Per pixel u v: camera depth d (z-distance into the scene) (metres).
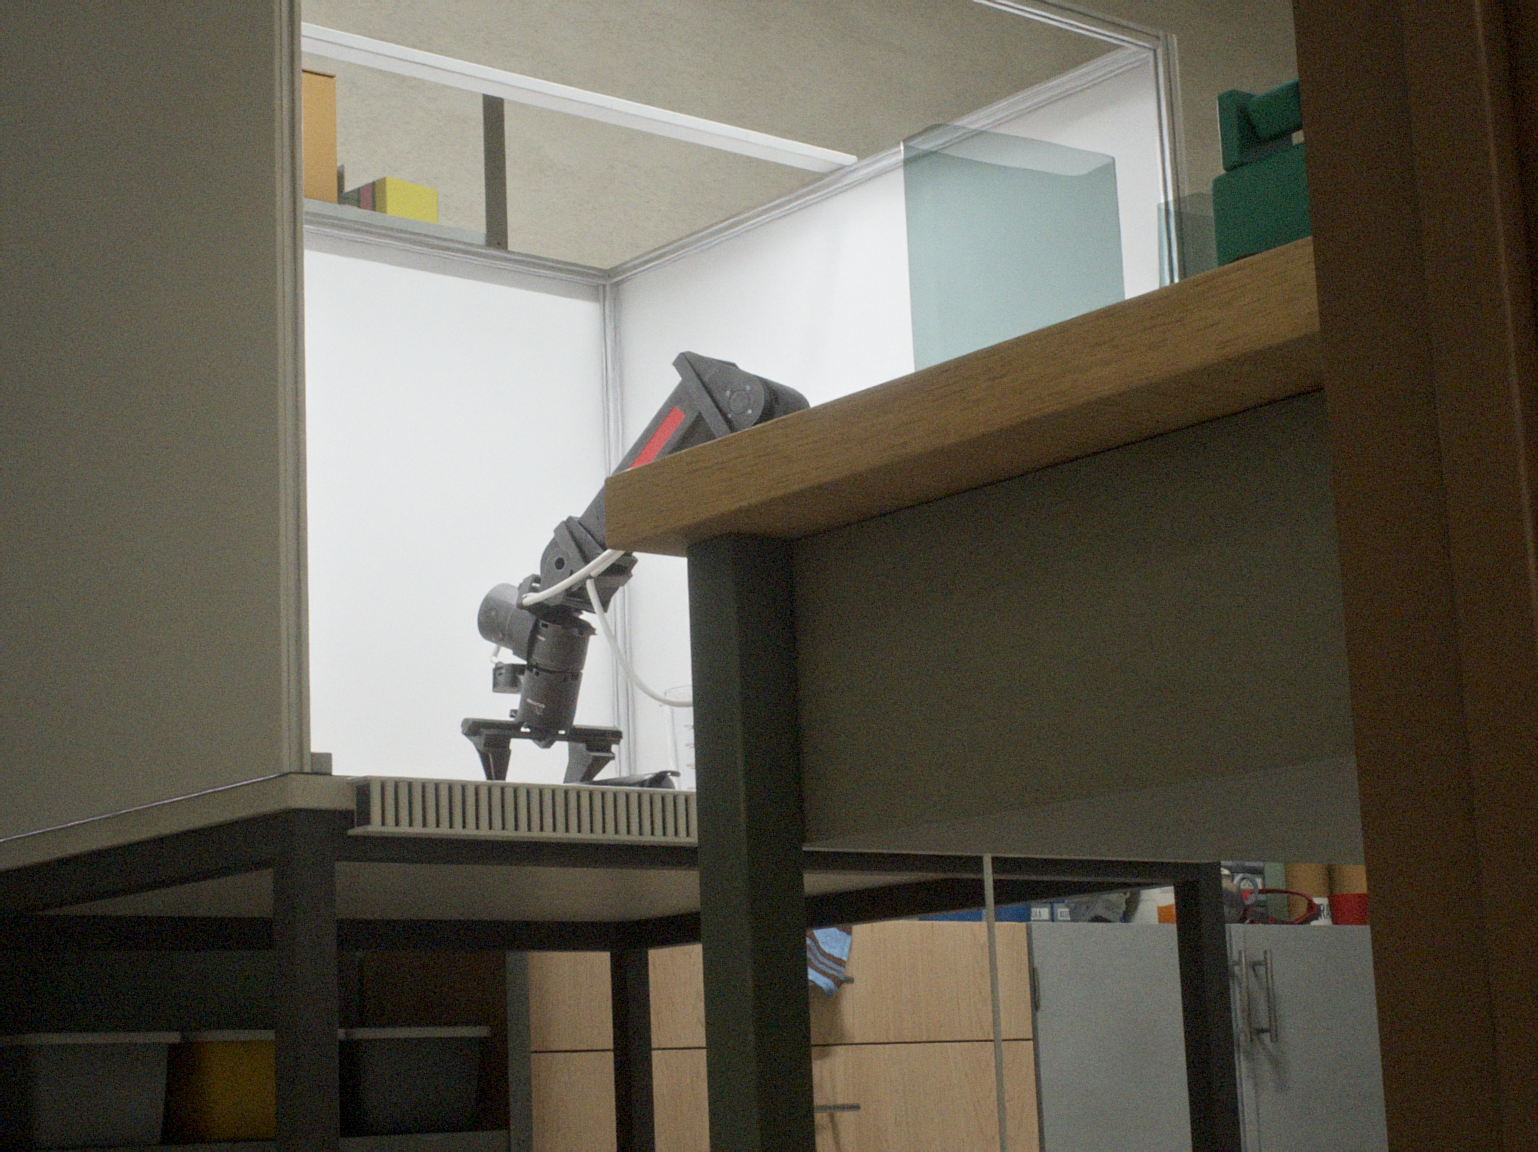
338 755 3.384
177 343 2.360
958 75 5.169
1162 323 1.182
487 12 4.494
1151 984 4.465
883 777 1.402
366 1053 3.511
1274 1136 4.586
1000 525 1.352
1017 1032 4.261
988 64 5.227
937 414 1.287
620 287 3.766
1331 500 1.195
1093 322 1.214
